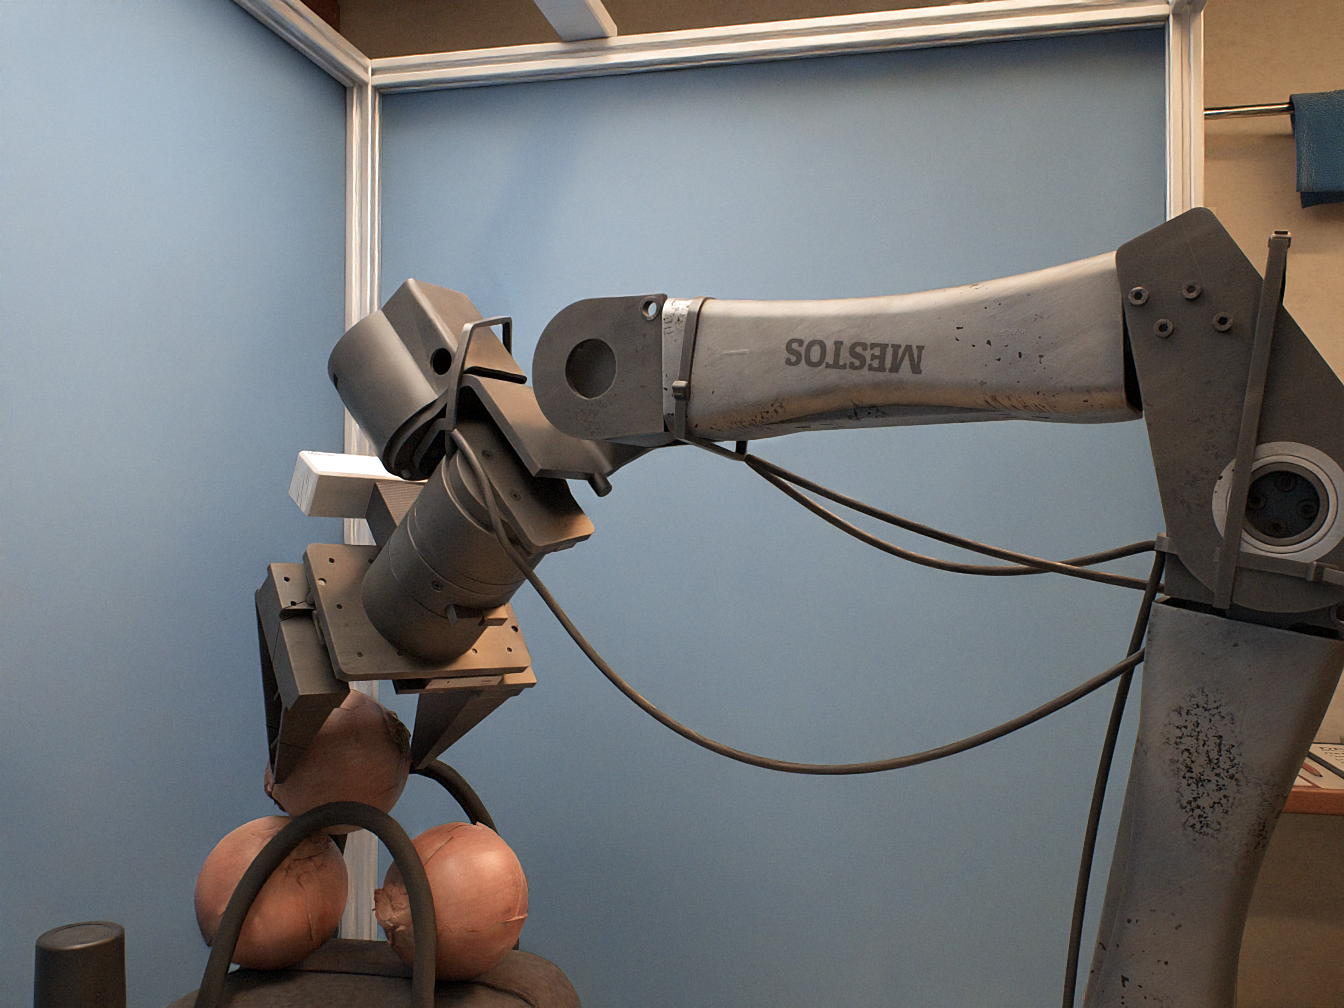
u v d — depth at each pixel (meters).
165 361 0.677
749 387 0.438
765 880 0.827
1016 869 0.791
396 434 0.519
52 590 0.589
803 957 0.821
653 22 1.796
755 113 0.838
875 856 0.811
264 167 0.778
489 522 0.496
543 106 0.873
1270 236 0.353
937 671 0.804
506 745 0.870
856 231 0.821
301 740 0.566
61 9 0.596
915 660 0.808
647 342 0.461
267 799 0.779
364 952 0.634
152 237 0.666
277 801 0.618
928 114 0.812
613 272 0.859
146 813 0.659
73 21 0.605
